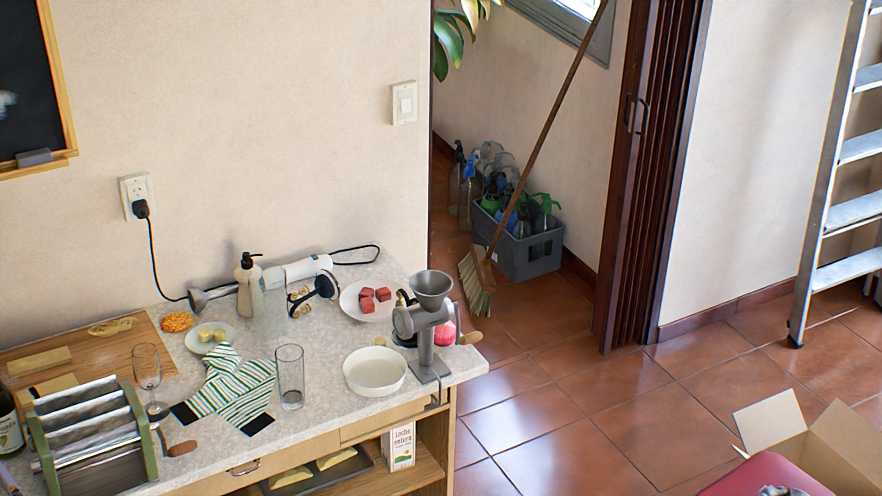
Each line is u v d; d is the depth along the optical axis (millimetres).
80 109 2350
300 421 2371
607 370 3764
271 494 2776
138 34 2330
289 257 2848
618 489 3308
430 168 2950
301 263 2775
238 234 2728
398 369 2503
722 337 3933
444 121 4910
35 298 2529
